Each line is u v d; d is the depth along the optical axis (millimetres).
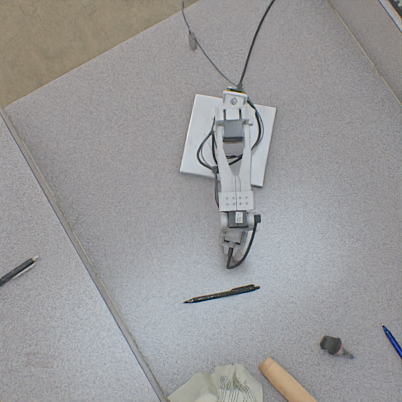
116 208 1467
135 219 1462
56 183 1481
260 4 1573
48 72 2537
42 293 1247
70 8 2595
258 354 1396
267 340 1402
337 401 1374
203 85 1529
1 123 1322
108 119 1513
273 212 1462
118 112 1517
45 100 1525
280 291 1424
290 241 1448
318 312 1414
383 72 1512
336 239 1448
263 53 1545
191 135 1490
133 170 1486
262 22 1563
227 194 1218
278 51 1546
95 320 1235
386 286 1425
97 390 1208
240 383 1362
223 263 1439
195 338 1404
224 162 1230
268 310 1416
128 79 1534
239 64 1540
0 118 1324
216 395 1372
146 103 1521
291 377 1359
